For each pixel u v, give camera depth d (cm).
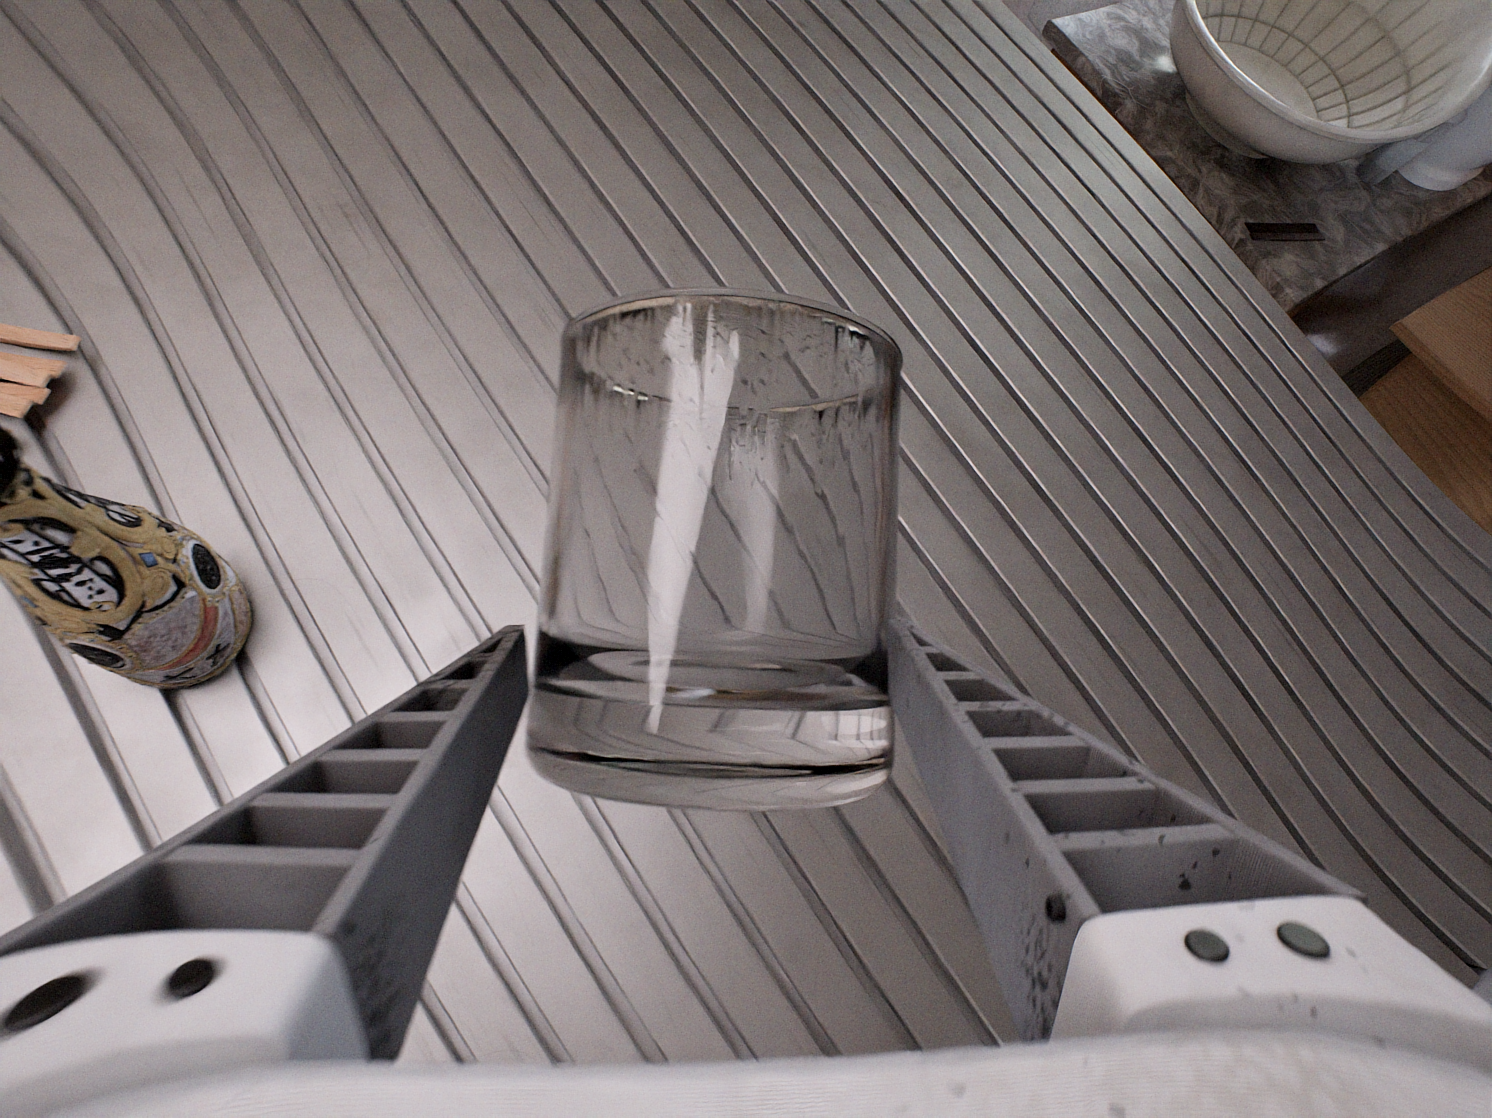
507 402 57.0
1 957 8.0
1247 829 9.7
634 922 47.0
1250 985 7.4
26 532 30.9
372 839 9.6
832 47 79.2
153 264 54.5
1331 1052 6.2
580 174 67.4
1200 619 64.3
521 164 65.7
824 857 50.8
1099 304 74.6
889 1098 5.8
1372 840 60.8
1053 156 81.1
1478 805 64.2
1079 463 67.1
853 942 49.4
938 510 62.2
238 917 9.4
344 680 49.1
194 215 56.6
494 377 57.5
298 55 63.9
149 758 43.9
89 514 33.3
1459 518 76.5
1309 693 64.4
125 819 42.6
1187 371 74.3
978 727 13.2
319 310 56.2
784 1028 46.7
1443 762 65.5
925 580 59.7
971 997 49.7
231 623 44.6
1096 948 8.1
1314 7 119.2
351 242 58.7
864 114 76.5
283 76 64.3
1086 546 64.6
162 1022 7.0
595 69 70.6
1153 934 8.0
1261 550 68.6
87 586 34.5
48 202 54.4
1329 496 73.2
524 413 57.0
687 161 69.1
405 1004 9.8
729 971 47.2
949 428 65.3
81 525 32.8
